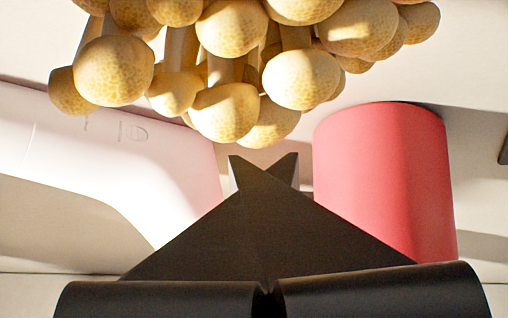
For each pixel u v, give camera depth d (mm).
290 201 151
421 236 388
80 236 528
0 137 395
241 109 262
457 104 415
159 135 421
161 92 256
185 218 417
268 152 450
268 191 156
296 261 130
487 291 584
